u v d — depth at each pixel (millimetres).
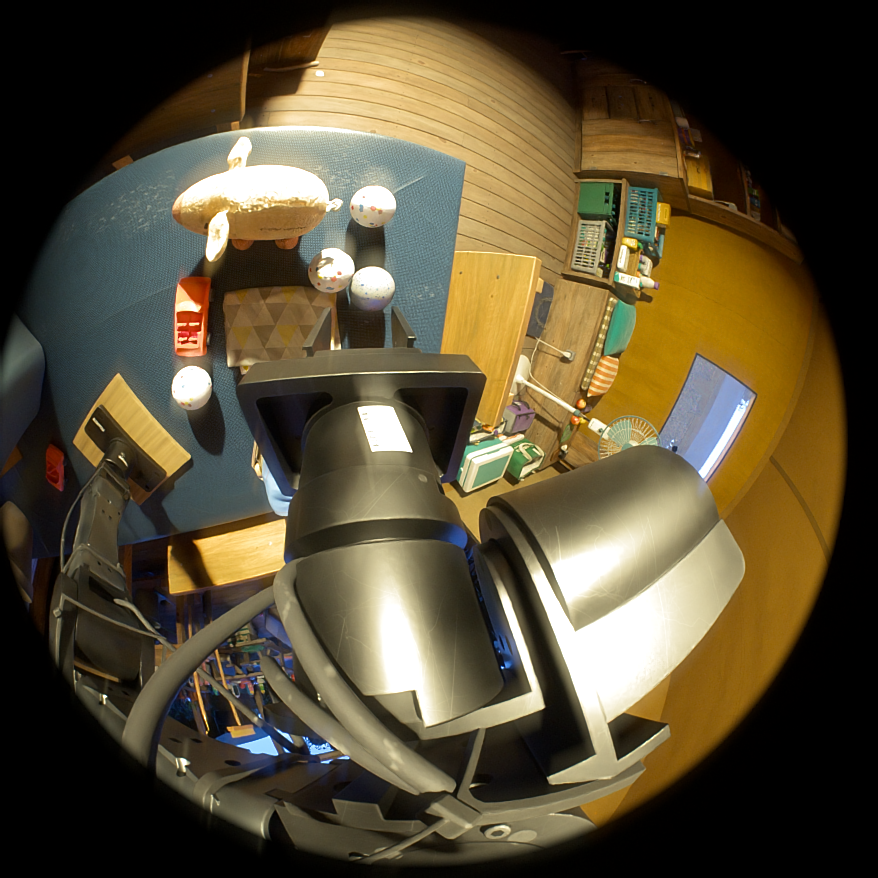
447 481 141
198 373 242
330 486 60
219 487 387
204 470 352
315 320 323
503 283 402
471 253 422
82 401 139
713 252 514
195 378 237
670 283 973
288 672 1755
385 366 88
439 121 506
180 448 299
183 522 367
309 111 296
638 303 1277
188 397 234
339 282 268
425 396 112
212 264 200
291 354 334
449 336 558
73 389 117
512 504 54
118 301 129
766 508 437
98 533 86
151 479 273
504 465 1753
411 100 379
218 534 474
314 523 54
